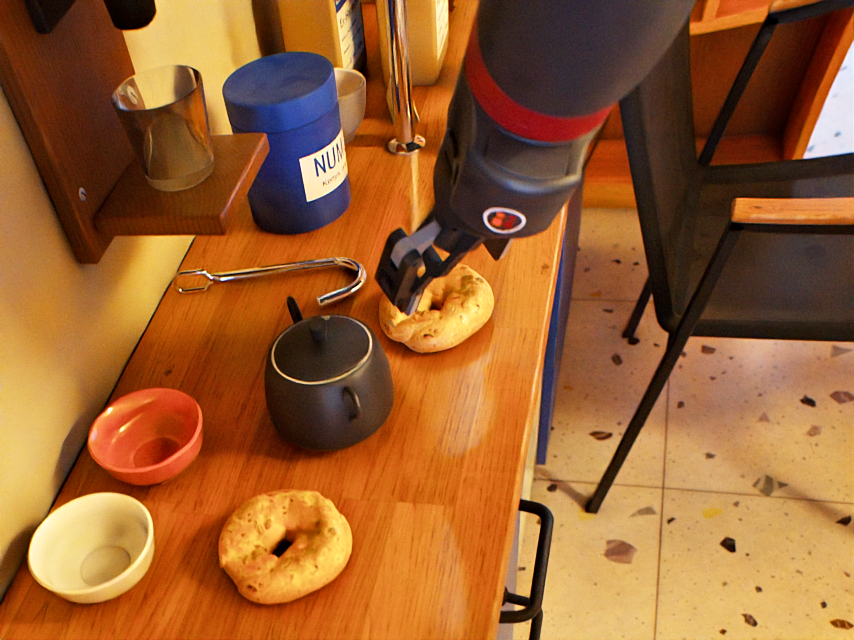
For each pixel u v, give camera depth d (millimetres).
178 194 630
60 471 667
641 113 1104
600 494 1647
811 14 1385
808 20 2015
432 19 871
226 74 854
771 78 2100
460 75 435
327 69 724
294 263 759
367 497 611
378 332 709
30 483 632
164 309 774
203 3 790
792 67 2079
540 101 391
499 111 416
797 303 1313
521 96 393
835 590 1518
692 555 1607
